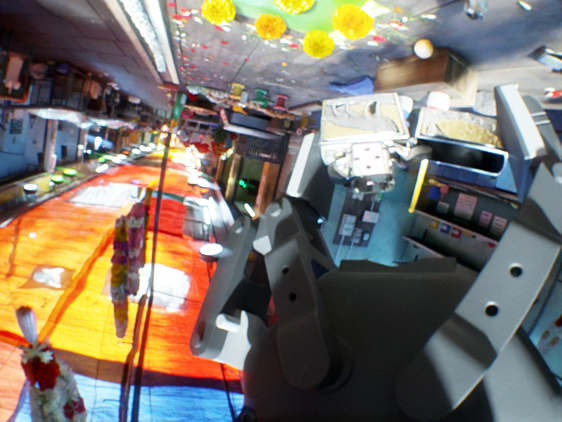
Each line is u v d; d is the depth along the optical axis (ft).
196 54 1.993
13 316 4.683
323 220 0.362
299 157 0.360
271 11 1.090
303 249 0.252
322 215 0.354
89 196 15.791
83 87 12.659
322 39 1.181
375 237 8.273
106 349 5.253
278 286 0.232
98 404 3.671
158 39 1.593
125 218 3.037
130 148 44.296
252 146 6.967
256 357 0.223
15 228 9.005
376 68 1.537
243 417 0.193
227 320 0.272
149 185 24.517
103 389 4.105
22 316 0.834
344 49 1.386
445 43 0.951
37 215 11.155
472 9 0.496
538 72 0.781
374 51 1.302
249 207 27.423
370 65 1.518
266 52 1.725
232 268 0.310
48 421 0.832
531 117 0.184
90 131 28.852
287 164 10.121
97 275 8.072
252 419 0.188
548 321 3.944
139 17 1.114
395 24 0.944
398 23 0.928
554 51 0.591
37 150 16.008
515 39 0.674
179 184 28.278
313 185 0.344
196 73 2.666
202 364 6.003
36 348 0.933
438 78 1.020
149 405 4.269
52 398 0.892
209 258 8.749
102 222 12.519
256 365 0.218
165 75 2.779
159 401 4.479
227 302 0.293
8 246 7.312
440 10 0.736
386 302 0.184
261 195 10.874
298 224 0.290
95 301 6.695
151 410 4.157
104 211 14.366
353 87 1.940
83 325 5.646
